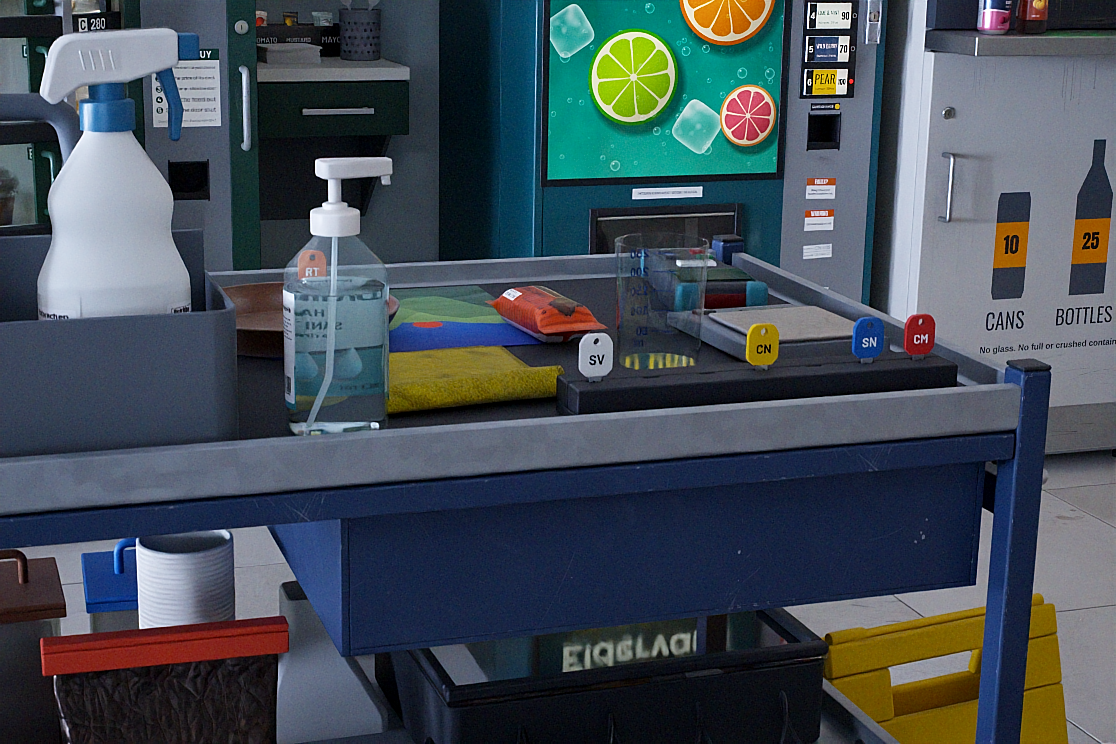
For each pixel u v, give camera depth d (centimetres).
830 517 132.2
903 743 179.4
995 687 137.1
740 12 390.4
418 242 462.0
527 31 382.0
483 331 152.9
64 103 121.1
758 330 131.0
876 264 425.3
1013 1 399.1
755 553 130.9
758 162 400.1
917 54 402.1
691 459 124.5
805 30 395.3
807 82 397.6
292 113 401.1
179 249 126.0
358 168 119.3
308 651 161.7
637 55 385.3
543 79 379.2
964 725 182.6
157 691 125.6
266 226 448.7
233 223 369.2
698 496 128.3
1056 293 420.6
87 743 123.3
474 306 162.3
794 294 167.4
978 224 409.6
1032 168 410.6
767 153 400.2
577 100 383.4
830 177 406.2
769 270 172.0
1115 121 414.7
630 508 126.9
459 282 172.6
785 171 402.3
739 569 130.8
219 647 126.1
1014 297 417.1
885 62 415.5
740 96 395.0
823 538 132.5
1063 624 343.1
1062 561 376.3
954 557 136.5
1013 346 420.3
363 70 403.6
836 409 126.9
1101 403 431.6
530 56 381.2
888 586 135.2
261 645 126.9
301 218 450.1
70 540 111.8
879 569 134.6
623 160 389.9
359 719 160.5
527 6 380.9
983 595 356.8
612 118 386.8
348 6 418.5
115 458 111.5
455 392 128.6
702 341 151.4
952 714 182.0
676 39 387.2
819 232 408.6
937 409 129.5
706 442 124.2
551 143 383.8
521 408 130.4
